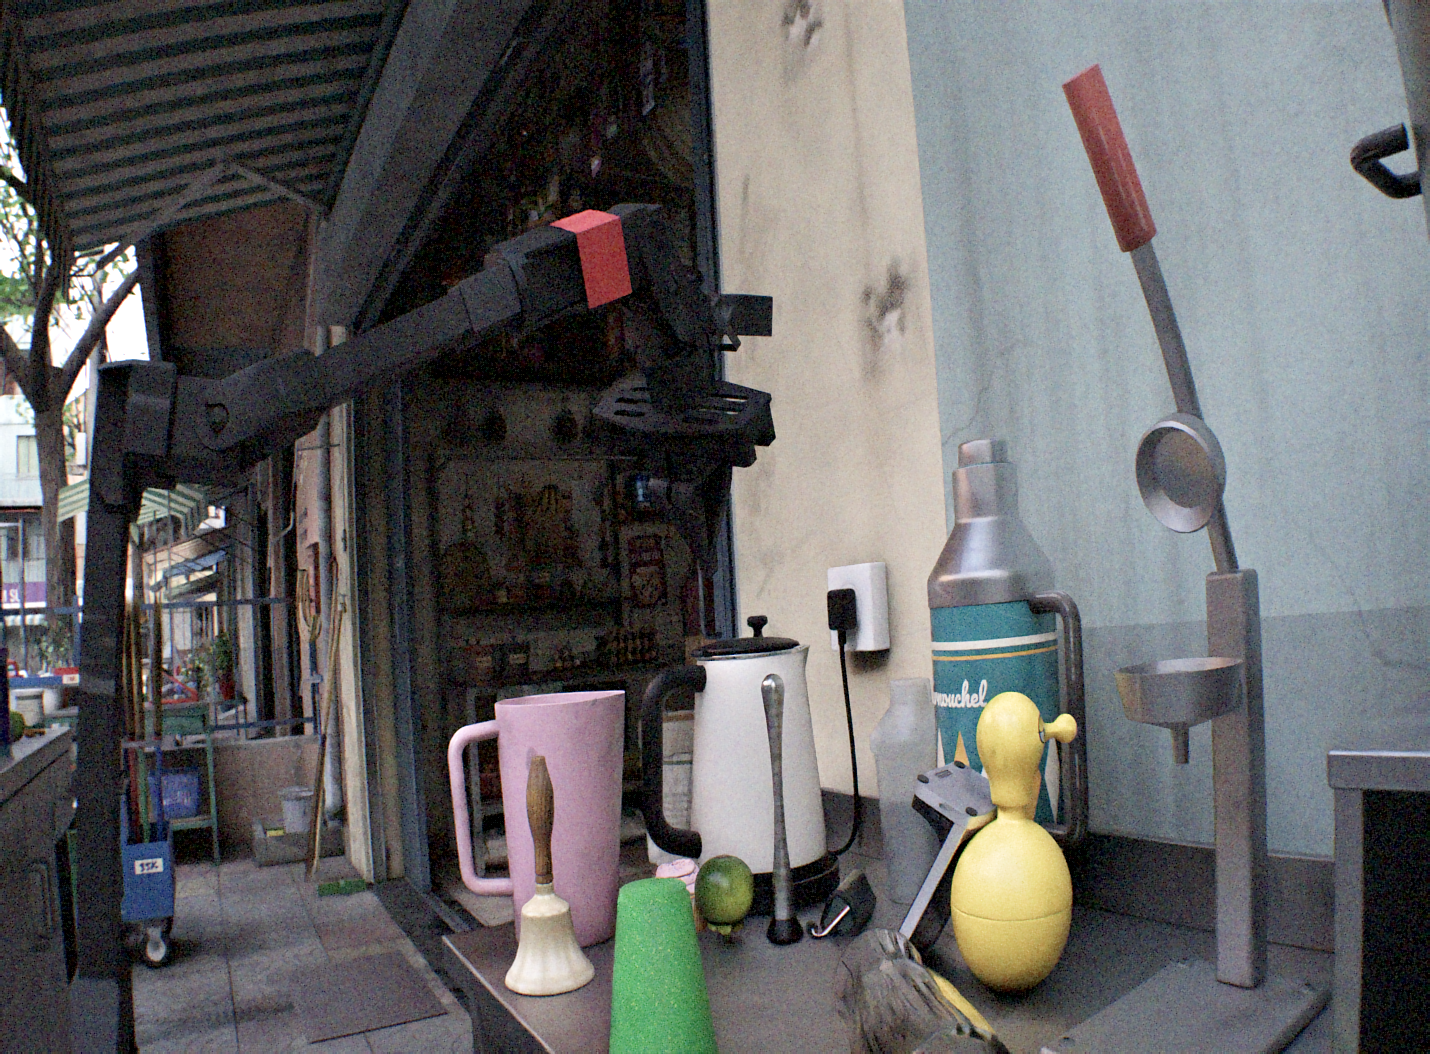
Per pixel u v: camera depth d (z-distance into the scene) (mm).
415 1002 2943
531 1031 694
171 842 3475
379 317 4725
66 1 2395
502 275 564
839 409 1220
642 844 5064
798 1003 714
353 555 4578
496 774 4649
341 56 3510
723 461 660
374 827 4526
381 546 4661
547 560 5421
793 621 1315
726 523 1853
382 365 524
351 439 4609
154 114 3258
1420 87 383
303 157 4229
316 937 3624
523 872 881
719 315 696
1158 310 578
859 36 1162
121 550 443
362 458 4630
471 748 4536
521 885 883
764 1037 659
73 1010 397
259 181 3984
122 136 3284
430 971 3250
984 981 680
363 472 4628
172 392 437
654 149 3112
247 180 4189
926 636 1089
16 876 1346
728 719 980
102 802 426
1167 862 765
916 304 1091
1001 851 672
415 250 3627
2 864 1251
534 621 5356
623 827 5055
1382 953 378
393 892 4297
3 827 1283
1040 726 685
